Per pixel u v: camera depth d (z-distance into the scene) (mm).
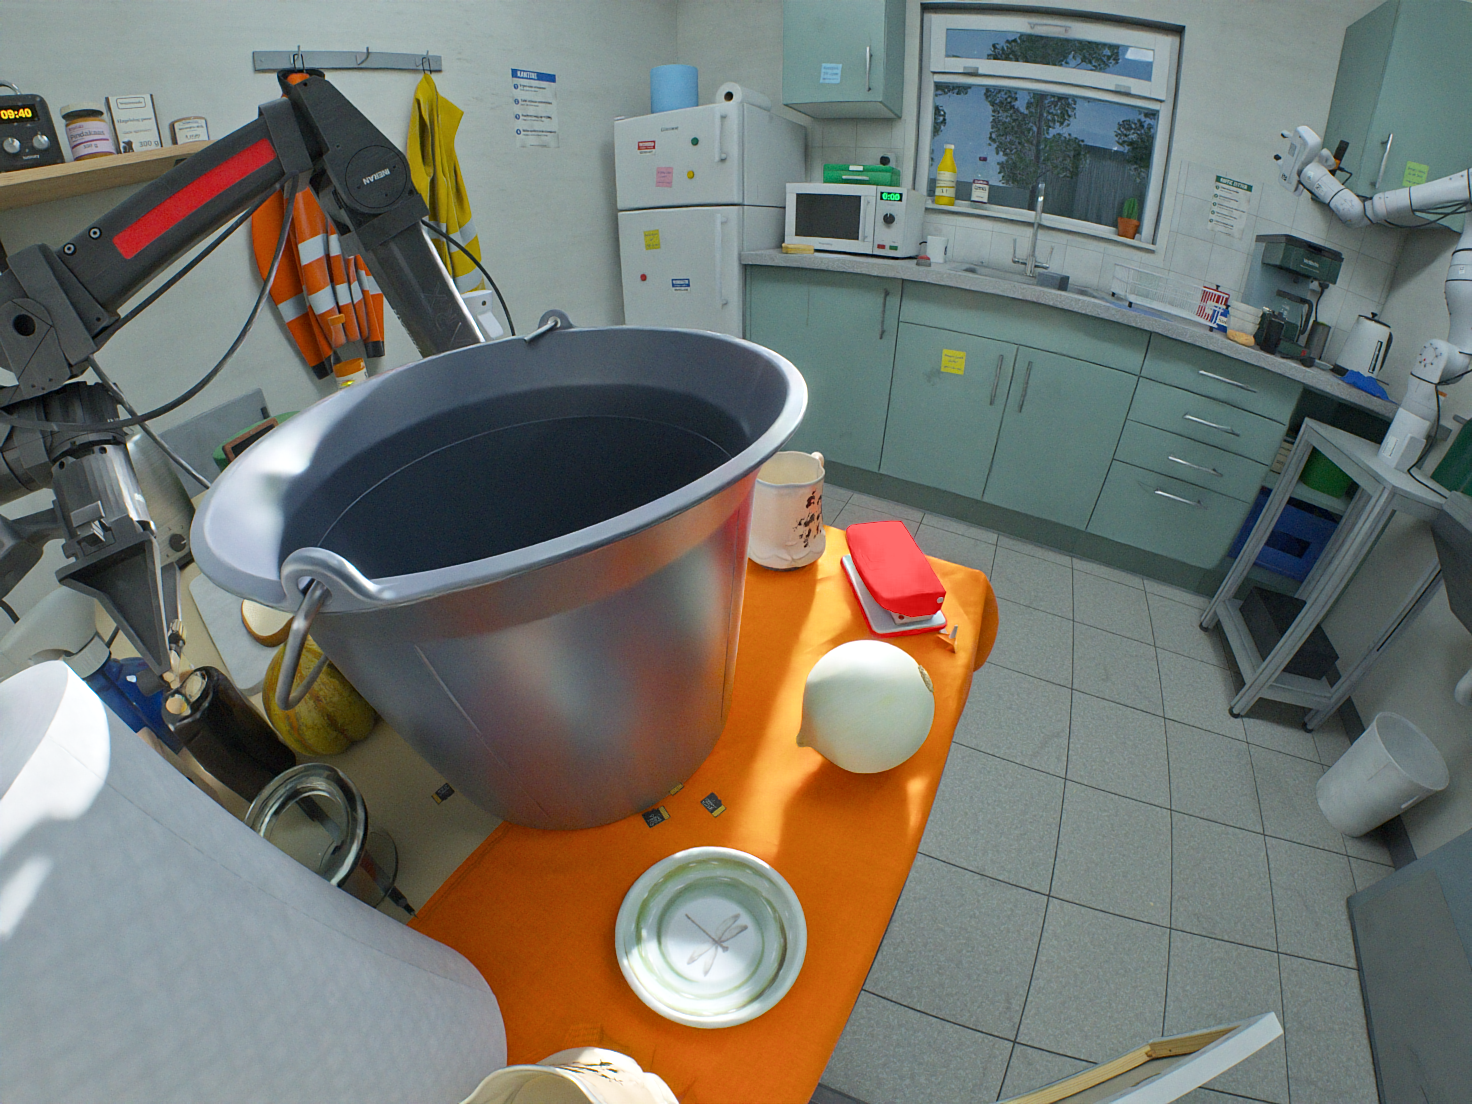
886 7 1179
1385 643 716
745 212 1604
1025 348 1385
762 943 212
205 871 75
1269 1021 304
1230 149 1050
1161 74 1064
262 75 649
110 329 158
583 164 1674
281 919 91
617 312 2153
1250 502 1187
